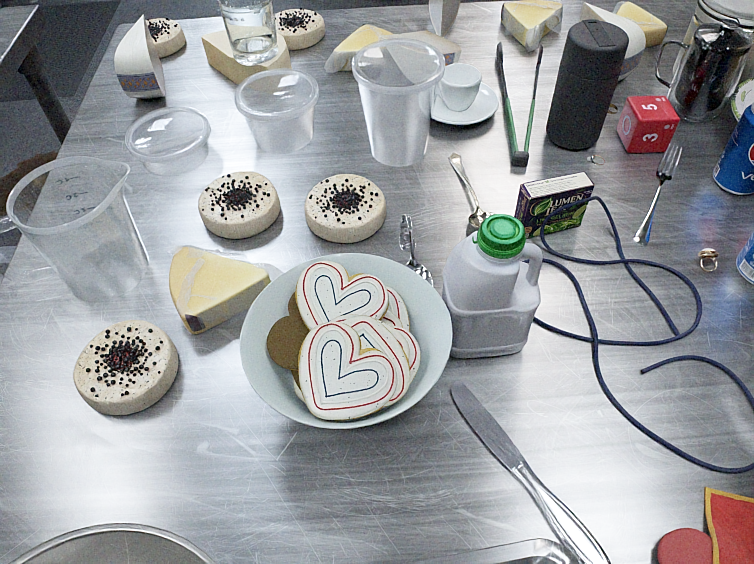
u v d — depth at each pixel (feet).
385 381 1.695
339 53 3.145
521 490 1.759
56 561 1.469
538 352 2.064
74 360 2.090
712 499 1.714
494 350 1.999
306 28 3.344
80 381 1.927
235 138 2.879
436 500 1.748
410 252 2.268
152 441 1.888
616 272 2.283
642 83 3.100
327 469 1.817
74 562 1.493
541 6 3.423
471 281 1.739
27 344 2.138
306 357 1.699
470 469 1.805
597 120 2.612
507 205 2.533
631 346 2.068
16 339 2.154
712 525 1.651
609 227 2.436
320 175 2.687
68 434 1.908
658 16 3.564
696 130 2.837
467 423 1.902
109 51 3.460
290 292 1.984
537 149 2.767
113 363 1.955
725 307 2.163
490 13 3.617
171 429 1.913
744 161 2.394
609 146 2.770
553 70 3.193
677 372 1.997
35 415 1.954
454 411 1.930
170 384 1.998
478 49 3.347
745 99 2.823
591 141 2.709
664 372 1.998
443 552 1.654
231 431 1.905
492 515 1.715
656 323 2.127
